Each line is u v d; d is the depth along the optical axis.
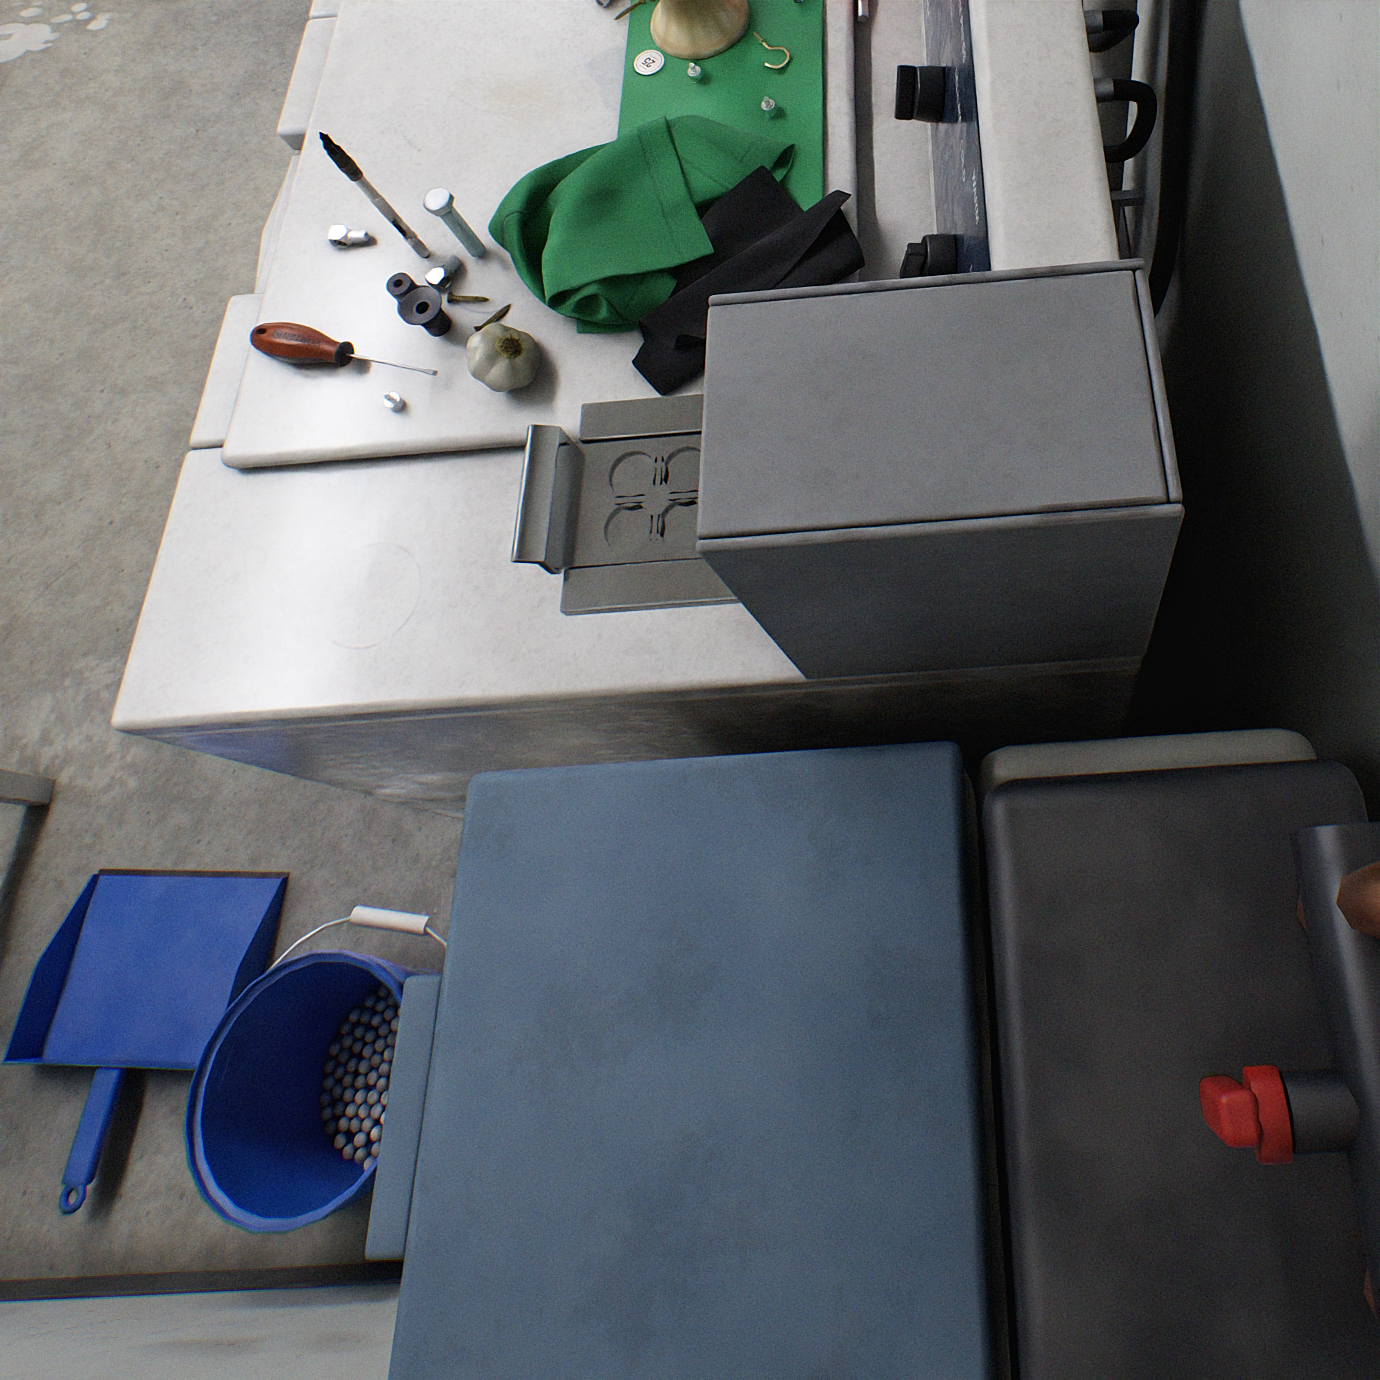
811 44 0.986
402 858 1.572
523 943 0.663
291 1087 1.392
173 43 2.350
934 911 0.654
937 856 0.667
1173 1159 0.472
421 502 0.838
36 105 2.299
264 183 2.156
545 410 0.844
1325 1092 0.414
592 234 0.875
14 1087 1.479
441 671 0.778
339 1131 1.423
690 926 0.660
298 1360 1.007
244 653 0.795
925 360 0.561
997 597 0.611
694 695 0.776
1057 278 0.577
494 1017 0.647
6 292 2.084
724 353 0.572
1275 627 1.001
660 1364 0.569
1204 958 0.505
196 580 0.824
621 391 0.846
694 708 0.812
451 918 0.674
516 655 0.779
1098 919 0.515
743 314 0.582
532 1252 0.594
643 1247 0.592
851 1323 0.570
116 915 1.563
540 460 0.637
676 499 0.645
